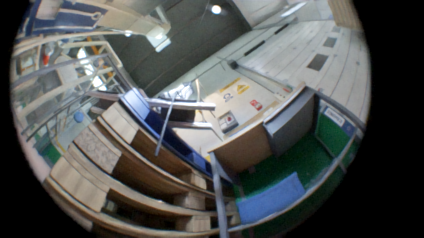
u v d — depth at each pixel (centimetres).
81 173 11.0
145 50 759.6
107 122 30.3
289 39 208.7
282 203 16.4
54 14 34.5
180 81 672.5
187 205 30.1
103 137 26.3
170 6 647.2
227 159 73.4
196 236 12.7
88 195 7.7
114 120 33.5
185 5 664.8
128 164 31.1
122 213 30.6
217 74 373.1
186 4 662.4
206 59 753.3
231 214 36.2
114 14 174.6
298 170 41.8
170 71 807.0
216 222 40.6
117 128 32.6
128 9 196.2
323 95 35.5
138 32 356.5
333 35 74.7
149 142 45.0
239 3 574.7
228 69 346.5
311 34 143.5
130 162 30.4
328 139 24.8
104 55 155.4
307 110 48.1
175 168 51.5
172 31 722.3
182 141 62.0
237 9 607.0
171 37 735.0
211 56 732.7
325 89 64.0
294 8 425.7
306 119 50.6
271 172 61.0
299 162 47.1
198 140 167.7
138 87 814.4
